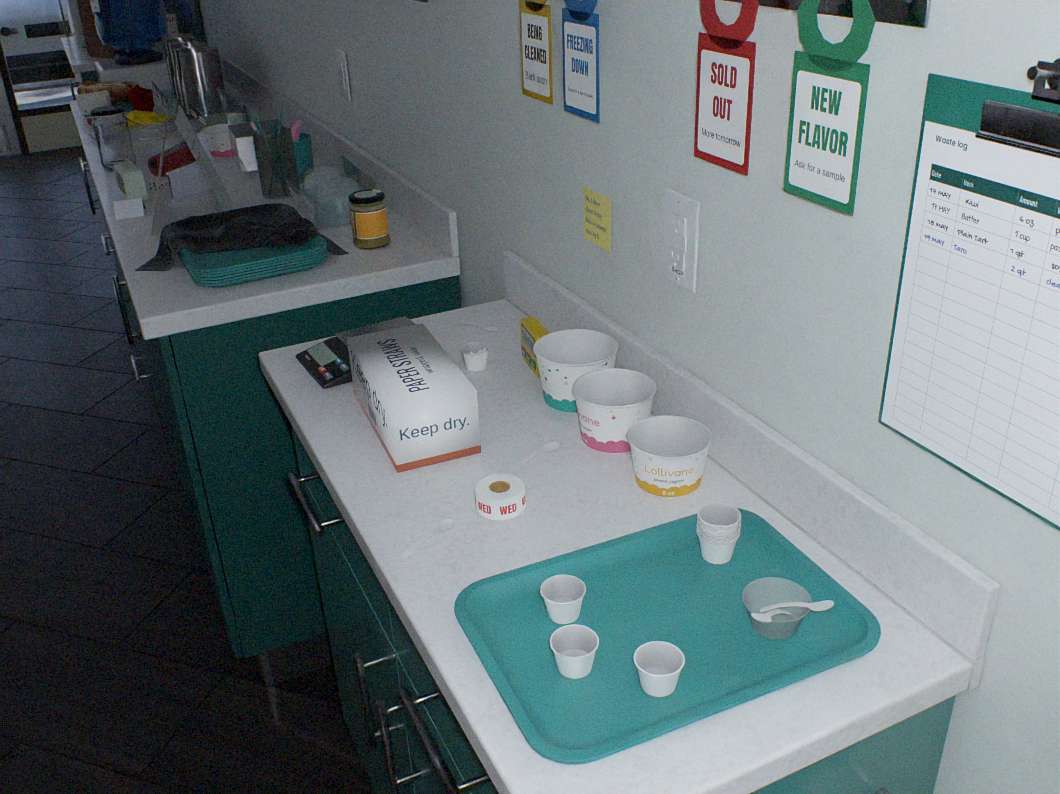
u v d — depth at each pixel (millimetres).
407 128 2028
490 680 890
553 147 1444
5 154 6873
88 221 5333
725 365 1169
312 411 1363
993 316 774
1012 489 796
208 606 2395
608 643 923
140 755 1981
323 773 1926
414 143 2010
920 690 861
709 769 790
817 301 990
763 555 1031
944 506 896
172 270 1903
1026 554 821
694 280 1174
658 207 1221
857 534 989
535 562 1042
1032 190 716
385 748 1240
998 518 840
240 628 2046
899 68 822
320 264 1897
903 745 911
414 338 1349
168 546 2623
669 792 772
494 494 1112
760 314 1082
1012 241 742
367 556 1100
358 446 1273
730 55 981
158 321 1700
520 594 990
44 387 3517
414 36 1863
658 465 1117
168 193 2403
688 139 1128
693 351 1226
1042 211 712
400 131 2074
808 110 890
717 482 1164
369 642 1413
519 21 1447
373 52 2115
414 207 2041
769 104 985
